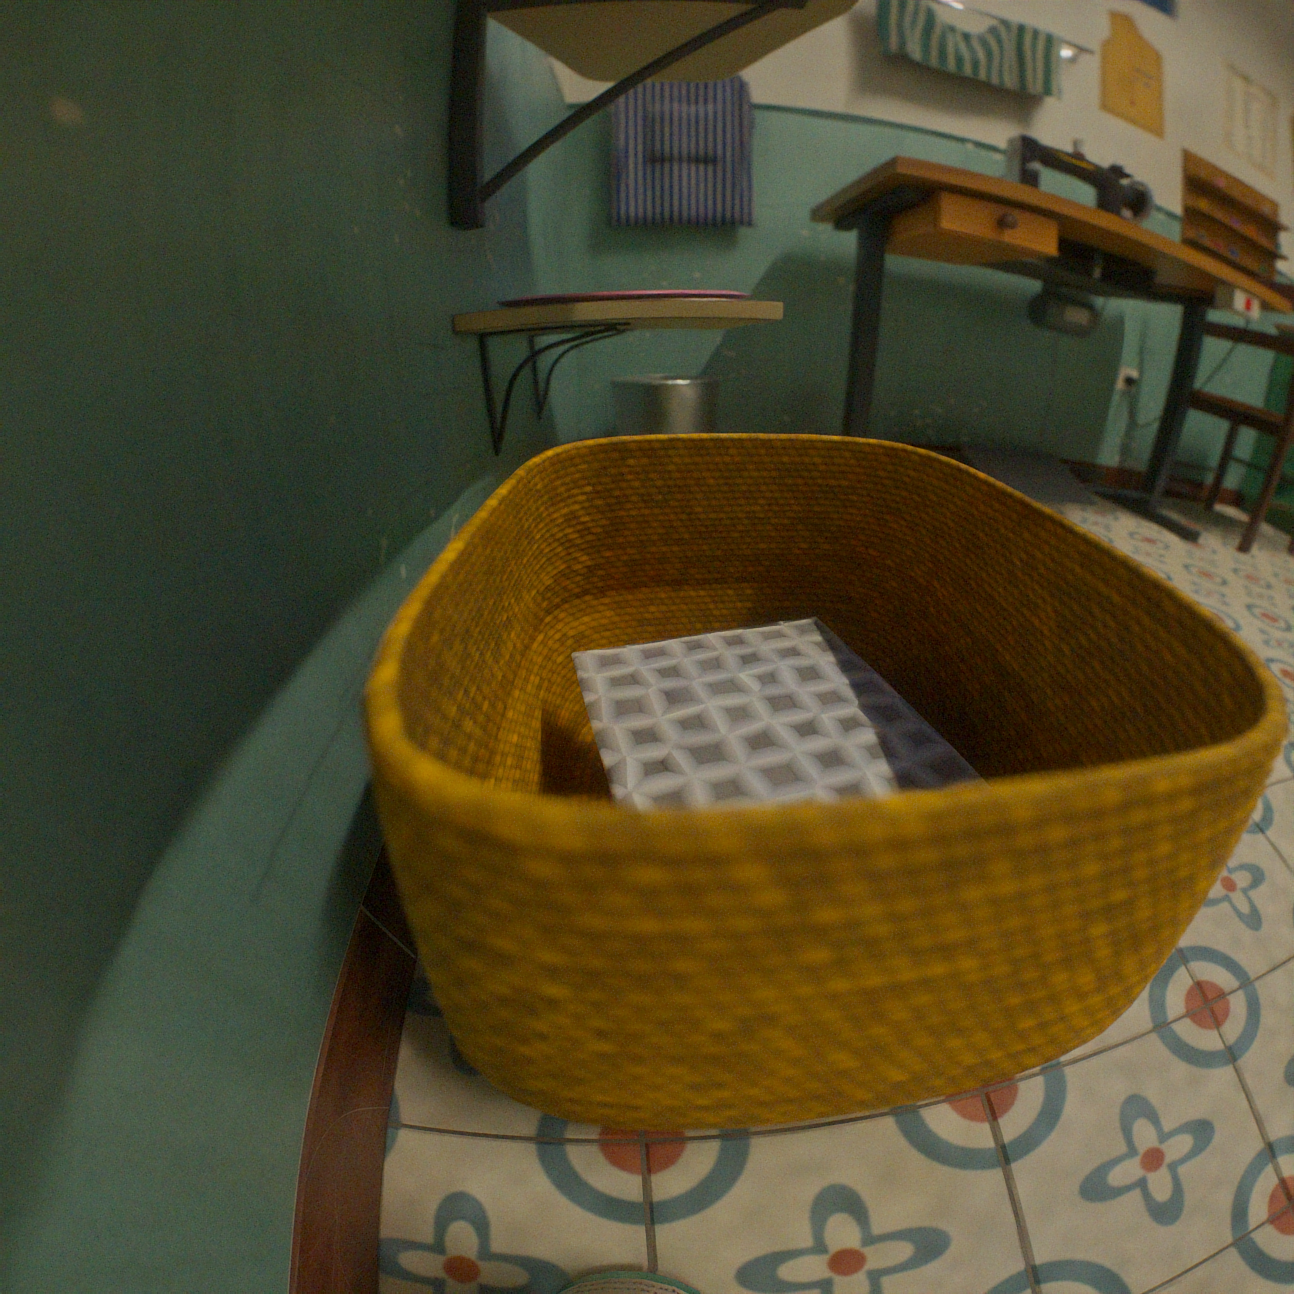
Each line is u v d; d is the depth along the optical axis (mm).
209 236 126
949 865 96
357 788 291
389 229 273
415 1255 147
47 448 91
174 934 135
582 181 952
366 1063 225
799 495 435
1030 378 1324
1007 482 1146
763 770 300
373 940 273
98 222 72
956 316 1212
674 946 99
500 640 314
